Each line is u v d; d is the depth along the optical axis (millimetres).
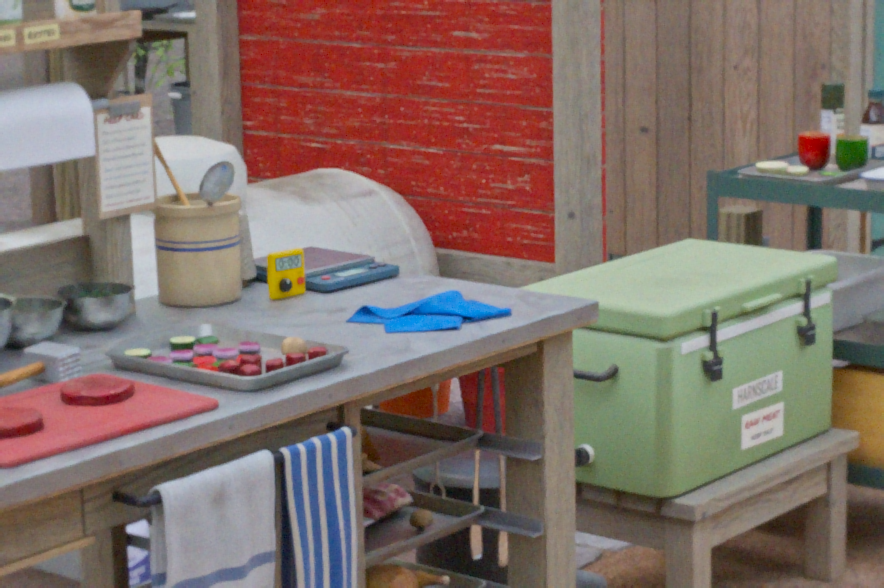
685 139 7559
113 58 3775
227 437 3275
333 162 6533
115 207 3849
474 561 4422
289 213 5762
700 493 4742
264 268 4169
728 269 4989
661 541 4773
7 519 3026
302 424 3464
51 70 9695
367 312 3870
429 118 6272
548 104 6001
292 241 5687
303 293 4055
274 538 3332
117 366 3552
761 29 7296
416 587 4027
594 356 4723
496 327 3769
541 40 5978
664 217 7669
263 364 3550
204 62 6668
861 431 5316
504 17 6043
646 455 4682
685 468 4708
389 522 4045
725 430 4814
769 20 7271
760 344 4884
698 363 4700
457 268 6252
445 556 4442
